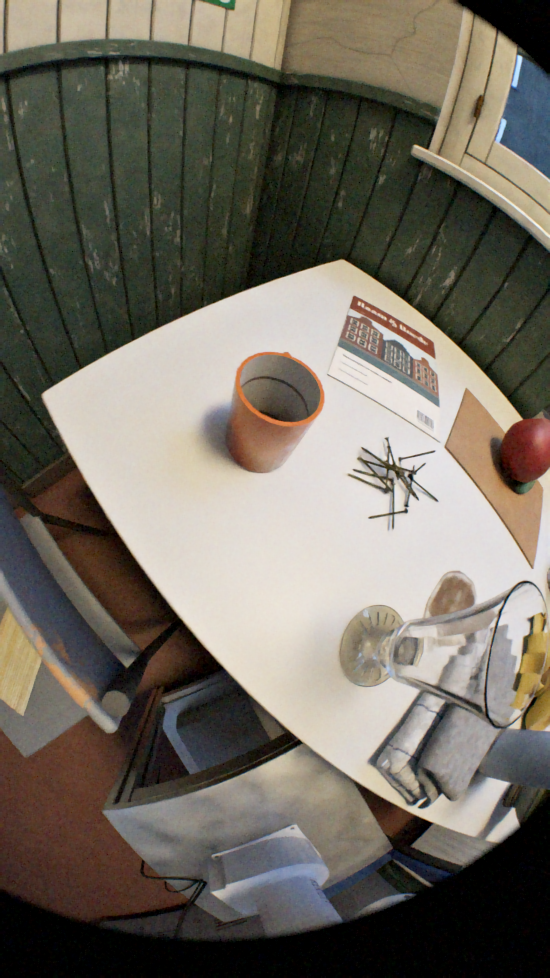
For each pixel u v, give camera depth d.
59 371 0.710
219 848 0.112
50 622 0.192
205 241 0.730
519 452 0.269
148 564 0.242
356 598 0.234
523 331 0.341
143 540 0.252
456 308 0.466
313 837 0.114
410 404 0.366
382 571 0.248
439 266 0.446
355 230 0.563
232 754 0.432
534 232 0.197
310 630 0.218
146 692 0.679
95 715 0.127
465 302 0.439
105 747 0.547
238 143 0.506
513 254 0.278
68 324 0.630
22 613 0.157
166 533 0.258
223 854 0.101
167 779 0.503
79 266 0.538
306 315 0.450
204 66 0.278
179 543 0.254
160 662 0.739
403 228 0.461
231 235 0.766
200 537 0.258
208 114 0.398
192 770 0.459
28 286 0.482
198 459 0.299
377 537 0.267
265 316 0.435
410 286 0.540
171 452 0.301
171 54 0.222
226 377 0.360
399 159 0.350
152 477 0.285
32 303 0.518
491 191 0.225
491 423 0.372
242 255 0.866
